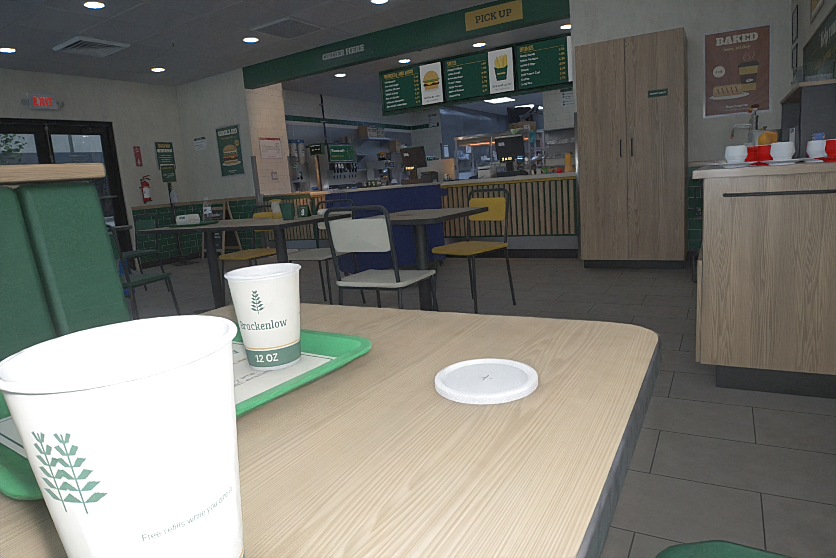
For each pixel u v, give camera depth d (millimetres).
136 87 7520
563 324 646
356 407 453
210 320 243
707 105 4595
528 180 5593
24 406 171
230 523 217
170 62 6642
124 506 182
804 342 1948
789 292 1943
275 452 384
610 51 4431
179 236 8211
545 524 280
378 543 276
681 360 2471
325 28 5781
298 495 327
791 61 4196
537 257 5773
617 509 1430
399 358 571
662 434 1809
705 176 2002
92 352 237
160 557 191
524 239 5757
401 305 2556
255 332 540
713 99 4562
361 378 520
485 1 5364
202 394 195
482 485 322
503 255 5971
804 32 3503
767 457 1603
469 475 334
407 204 5410
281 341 548
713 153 4650
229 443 214
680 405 2013
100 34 5261
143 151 7653
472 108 13836
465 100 7729
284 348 552
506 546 266
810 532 1257
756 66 4349
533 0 5166
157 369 176
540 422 398
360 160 10969
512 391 442
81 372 232
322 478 344
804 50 3383
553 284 4374
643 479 1558
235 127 7571
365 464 358
